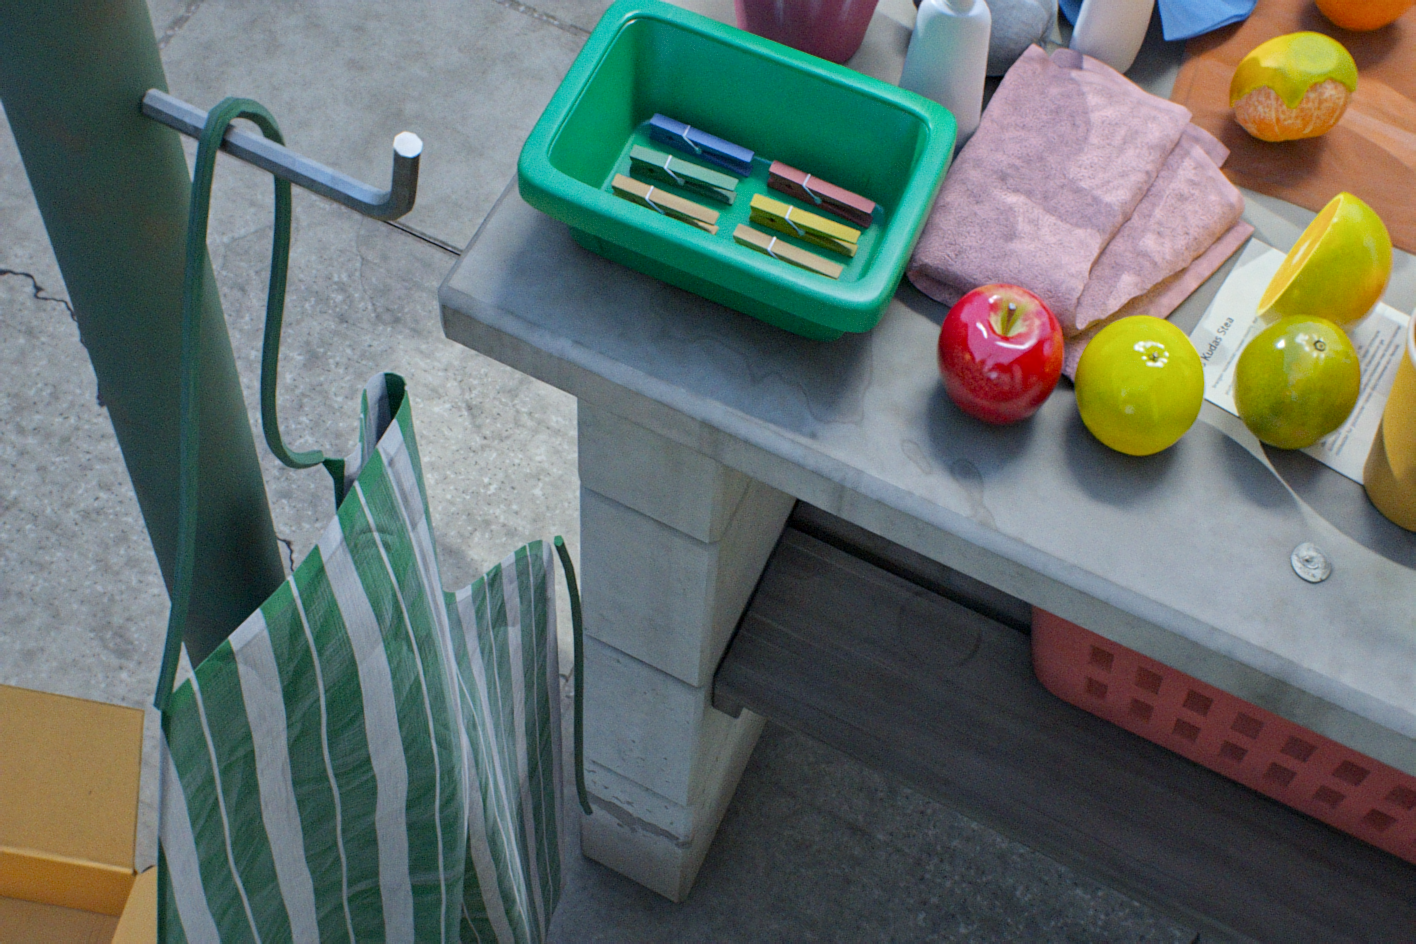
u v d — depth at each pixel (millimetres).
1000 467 1045
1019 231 1099
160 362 610
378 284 2155
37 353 2074
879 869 1779
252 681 671
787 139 1148
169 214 571
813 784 1825
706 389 1066
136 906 1586
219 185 2227
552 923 1733
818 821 1803
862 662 1456
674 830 1637
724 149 1149
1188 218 1129
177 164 567
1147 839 1385
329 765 758
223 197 2217
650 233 1039
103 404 2040
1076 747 1424
